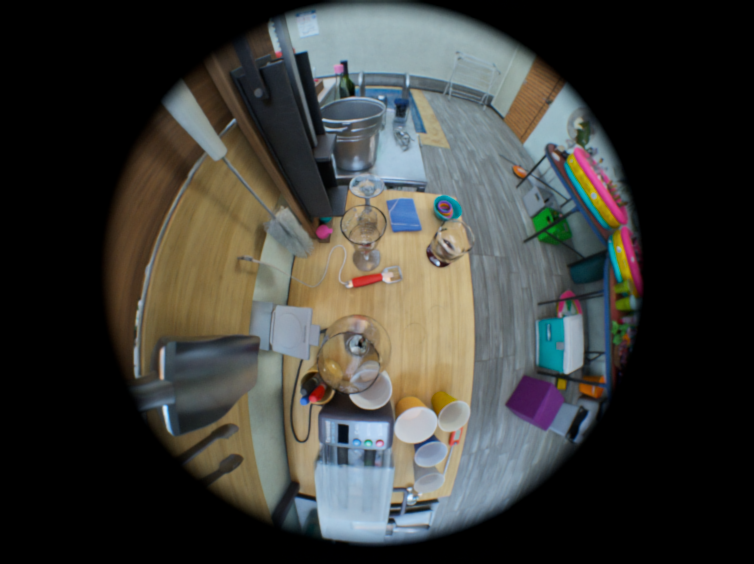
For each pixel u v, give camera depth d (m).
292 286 0.408
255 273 0.212
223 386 0.108
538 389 0.738
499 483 0.614
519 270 1.247
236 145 0.133
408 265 0.423
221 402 0.093
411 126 0.622
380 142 0.574
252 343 0.160
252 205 0.191
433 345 0.366
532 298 1.169
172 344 0.054
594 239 1.002
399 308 0.392
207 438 0.068
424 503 0.216
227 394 0.106
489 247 1.310
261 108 0.119
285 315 0.245
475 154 1.710
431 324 0.380
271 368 0.308
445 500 0.624
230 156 0.130
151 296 0.064
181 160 0.073
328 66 1.967
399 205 0.459
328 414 0.220
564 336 0.756
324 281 0.412
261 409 0.241
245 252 0.188
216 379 0.105
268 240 0.312
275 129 0.151
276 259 0.349
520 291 1.191
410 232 0.450
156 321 0.066
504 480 0.618
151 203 0.057
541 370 0.966
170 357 0.051
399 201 0.462
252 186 0.183
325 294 0.403
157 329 0.066
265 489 0.148
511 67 1.280
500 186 1.547
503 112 2.118
